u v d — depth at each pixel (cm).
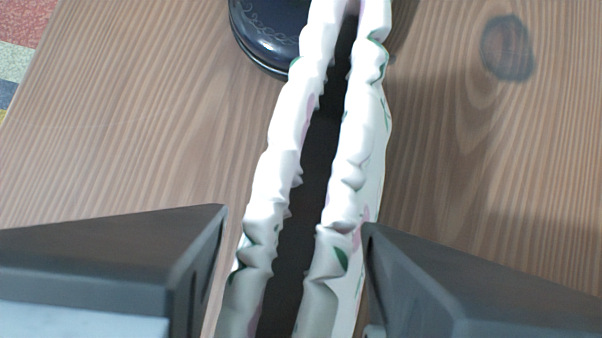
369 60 10.0
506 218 19.3
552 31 21.5
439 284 6.3
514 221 19.3
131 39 21.8
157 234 7.1
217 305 18.6
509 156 20.0
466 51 21.3
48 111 21.0
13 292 5.1
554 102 20.6
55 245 5.8
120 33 21.9
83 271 5.1
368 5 10.4
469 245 19.1
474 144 20.2
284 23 18.5
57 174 20.2
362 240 10.9
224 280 18.9
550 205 19.4
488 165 19.9
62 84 21.3
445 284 6.3
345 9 11.4
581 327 5.4
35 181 20.2
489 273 7.3
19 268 5.0
